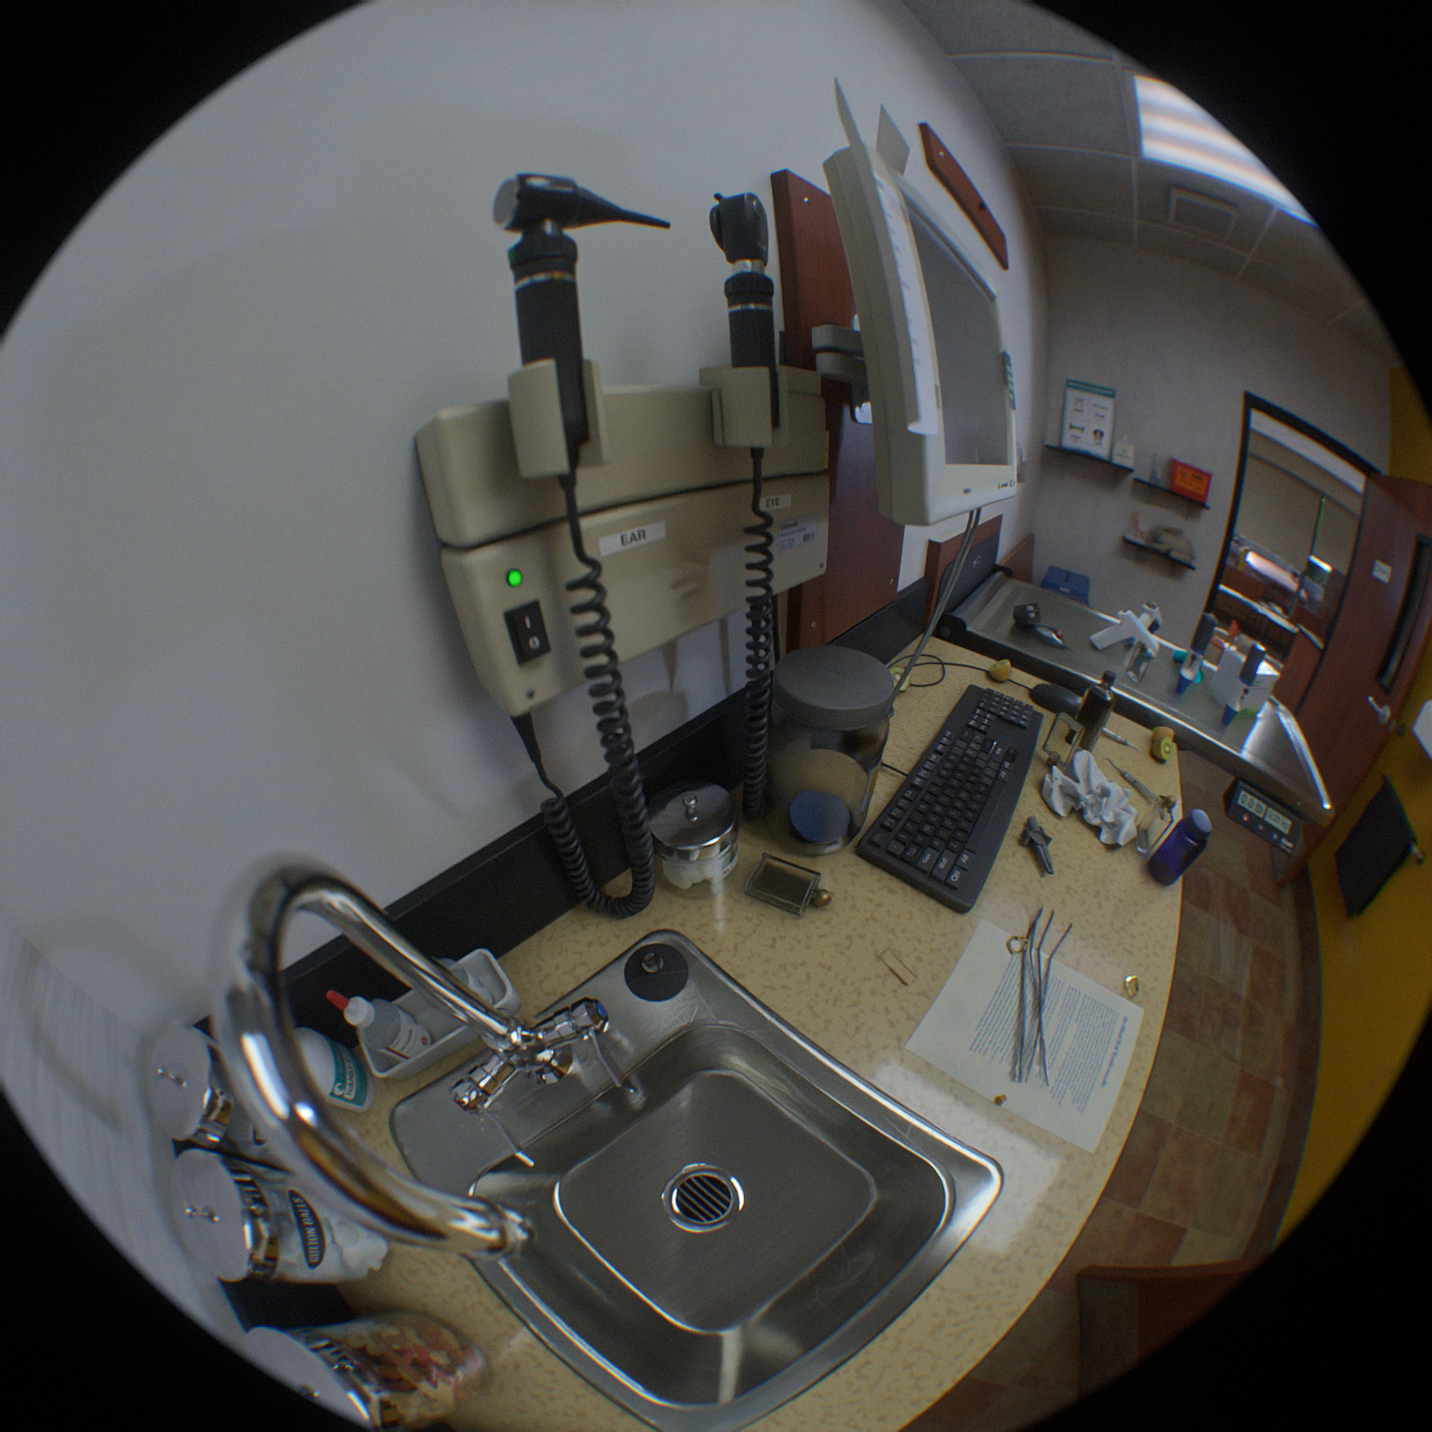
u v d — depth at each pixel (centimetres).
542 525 23.2
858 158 8.4
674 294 25.4
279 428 13.8
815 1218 24.6
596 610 23.6
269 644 18.2
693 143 16.7
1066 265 95.8
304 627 19.6
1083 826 44.6
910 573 78.2
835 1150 31.0
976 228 49.9
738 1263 20.9
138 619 11.0
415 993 31.4
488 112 7.7
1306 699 85.0
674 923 42.3
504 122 9.0
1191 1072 47.7
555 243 11.2
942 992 32.7
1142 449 127.6
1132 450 123.9
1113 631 76.0
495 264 16.6
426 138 7.2
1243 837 104.9
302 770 22.1
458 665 28.3
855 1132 26.5
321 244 8.9
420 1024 29.8
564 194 9.7
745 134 17.7
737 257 17.6
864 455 48.5
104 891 10.0
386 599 22.9
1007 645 82.2
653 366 27.9
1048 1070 23.3
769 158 20.7
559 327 13.7
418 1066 26.9
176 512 11.0
